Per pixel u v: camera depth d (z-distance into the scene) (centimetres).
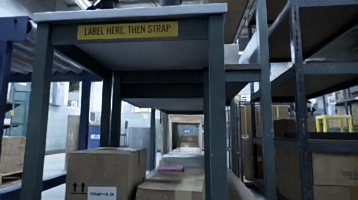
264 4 134.9
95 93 848.8
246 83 165.8
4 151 246.9
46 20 76.7
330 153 135.6
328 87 206.3
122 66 128.2
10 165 250.6
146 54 108.0
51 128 589.2
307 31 195.7
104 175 80.3
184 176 99.5
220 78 67.9
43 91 74.4
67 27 78.1
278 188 190.2
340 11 163.4
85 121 133.6
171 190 75.9
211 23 70.6
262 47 131.3
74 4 664.0
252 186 253.3
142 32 74.5
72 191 80.4
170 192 75.9
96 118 855.8
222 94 67.1
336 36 196.4
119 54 108.6
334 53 834.3
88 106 135.8
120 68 132.2
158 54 107.8
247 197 138.1
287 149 170.6
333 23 181.0
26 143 72.2
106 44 96.5
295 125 212.1
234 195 142.2
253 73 130.5
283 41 217.3
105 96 131.0
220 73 68.1
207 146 120.3
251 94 262.9
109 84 131.8
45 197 205.8
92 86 848.5
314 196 133.4
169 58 113.3
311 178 133.1
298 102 140.0
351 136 144.2
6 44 77.2
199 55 108.3
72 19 75.6
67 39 77.4
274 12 255.1
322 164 135.1
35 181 70.4
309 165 134.3
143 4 661.6
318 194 133.3
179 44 95.3
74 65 127.1
